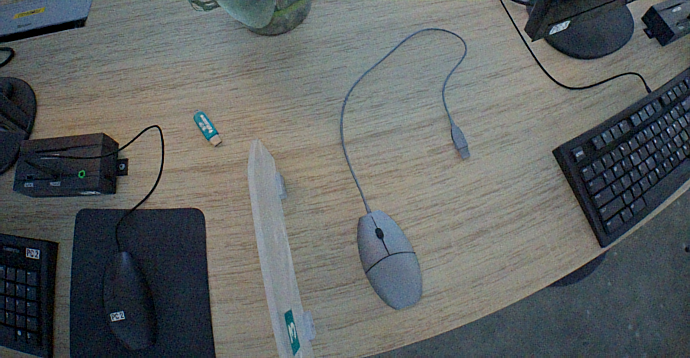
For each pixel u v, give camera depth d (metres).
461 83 0.476
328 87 0.467
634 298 0.835
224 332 0.255
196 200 0.352
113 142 0.372
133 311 0.232
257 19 0.342
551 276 0.298
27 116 0.289
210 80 0.464
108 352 0.212
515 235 0.335
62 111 0.404
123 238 0.305
